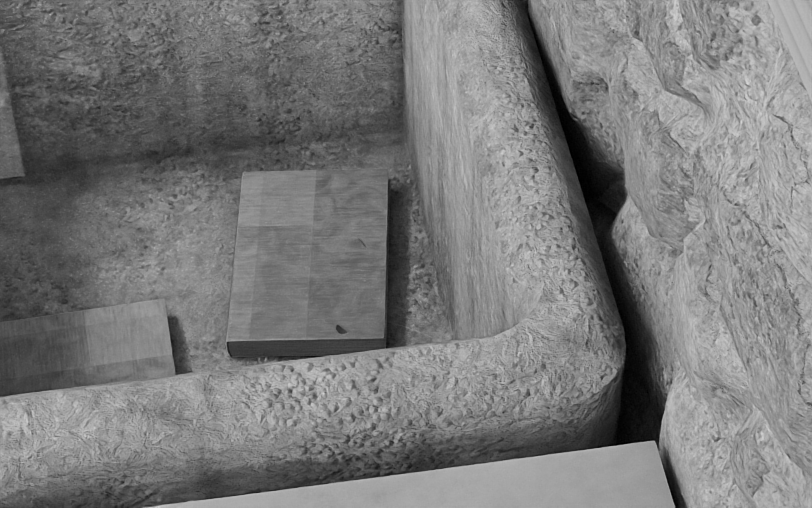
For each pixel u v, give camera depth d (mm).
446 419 1378
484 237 1567
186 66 1947
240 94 1983
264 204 1954
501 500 1331
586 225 1494
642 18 1335
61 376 1808
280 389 1372
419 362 1386
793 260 1073
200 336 1871
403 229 1961
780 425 1127
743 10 1129
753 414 1233
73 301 1902
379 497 1334
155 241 1954
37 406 1364
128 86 1953
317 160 2027
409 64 1932
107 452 1356
